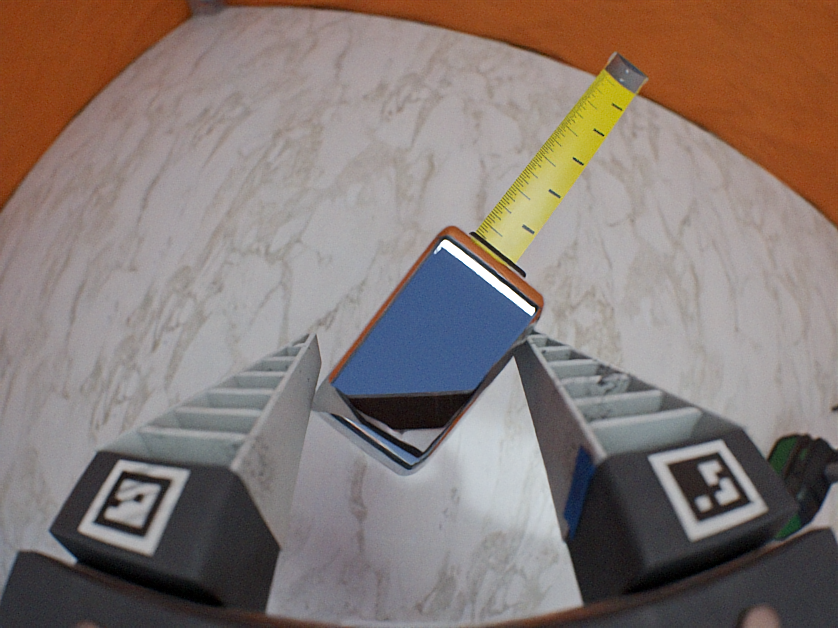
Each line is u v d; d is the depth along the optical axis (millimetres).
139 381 308
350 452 294
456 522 274
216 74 485
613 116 161
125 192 395
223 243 363
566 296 347
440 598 251
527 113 443
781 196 424
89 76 460
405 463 100
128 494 52
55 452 273
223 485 58
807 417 297
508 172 401
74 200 395
